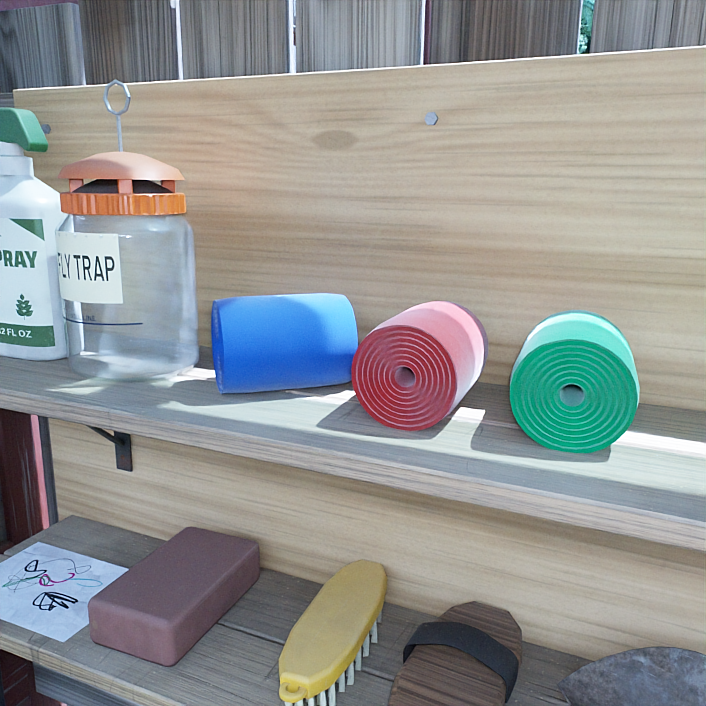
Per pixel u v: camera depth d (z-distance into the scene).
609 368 0.451
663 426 0.525
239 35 0.760
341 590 0.674
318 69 0.730
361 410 0.554
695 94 0.520
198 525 0.835
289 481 0.762
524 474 0.436
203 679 0.621
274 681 0.619
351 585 0.682
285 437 0.494
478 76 0.583
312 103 0.652
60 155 0.798
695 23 0.581
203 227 0.736
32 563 0.805
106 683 0.627
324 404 0.568
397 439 0.492
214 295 0.749
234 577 0.715
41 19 0.871
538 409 0.474
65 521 0.903
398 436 0.498
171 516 0.851
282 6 0.731
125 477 0.870
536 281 0.600
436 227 0.627
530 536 0.655
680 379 0.568
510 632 0.630
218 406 0.560
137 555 0.823
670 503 0.399
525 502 0.417
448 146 0.606
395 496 0.708
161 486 0.847
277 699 0.598
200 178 0.723
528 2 0.630
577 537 0.635
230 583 0.709
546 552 0.651
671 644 0.620
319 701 0.590
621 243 0.564
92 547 0.840
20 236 0.659
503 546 0.669
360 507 0.730
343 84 0.634
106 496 0.892
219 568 0.706
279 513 0.778
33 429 1.061
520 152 0.582
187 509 0.837
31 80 0.900
